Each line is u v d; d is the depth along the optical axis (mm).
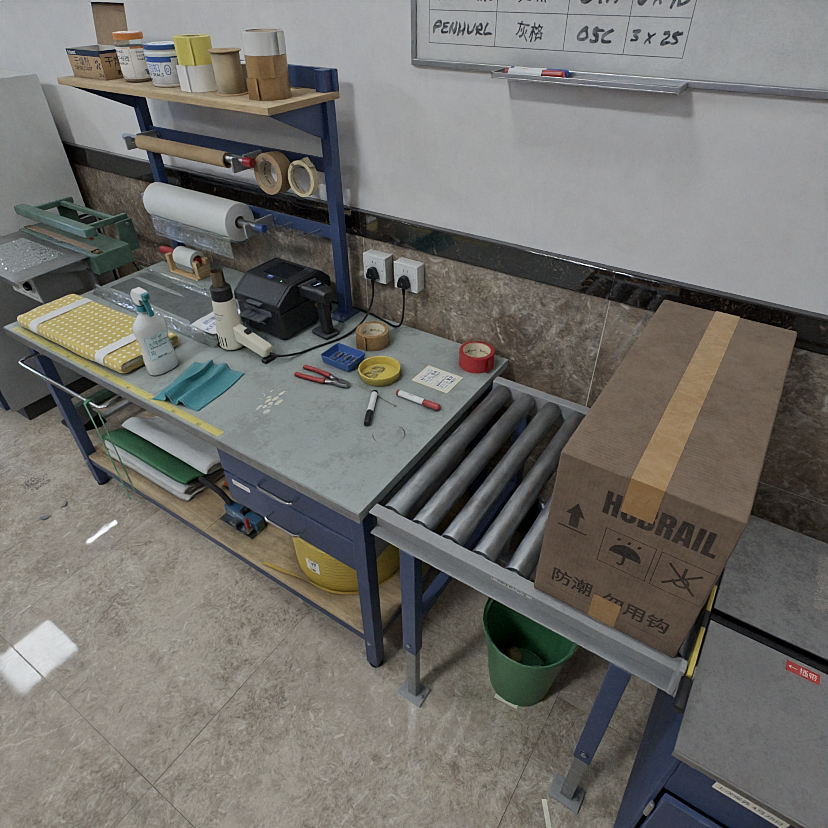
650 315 1416
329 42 1533
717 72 1100
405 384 1606
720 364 1041
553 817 1424
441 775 1499
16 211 2250
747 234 1223
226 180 2009
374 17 1428
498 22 1269
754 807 840
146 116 1979
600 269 1415
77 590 1953
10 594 1942
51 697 1667
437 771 1507
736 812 872
